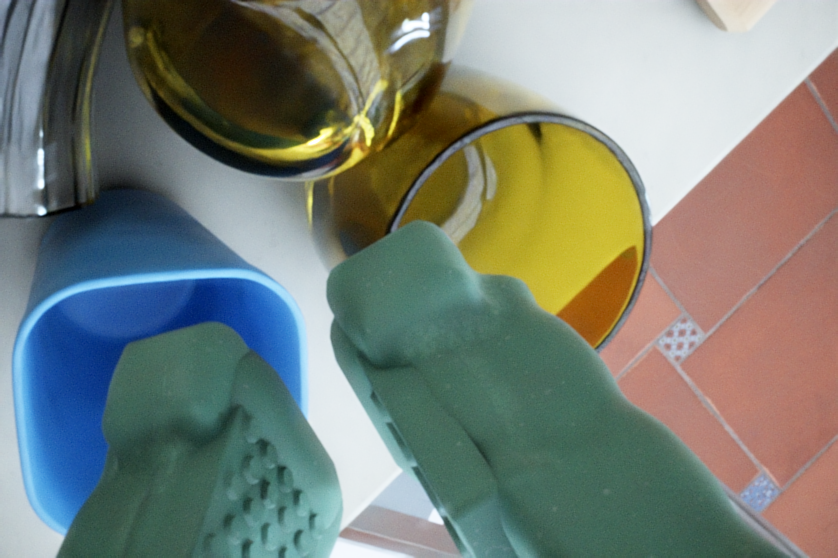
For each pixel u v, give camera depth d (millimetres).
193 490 118
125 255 256
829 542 1787
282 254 354
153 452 125
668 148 388
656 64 375
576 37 363
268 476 128
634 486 96
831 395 1683
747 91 390
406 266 121
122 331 343
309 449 135
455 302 120
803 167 1526
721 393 1612
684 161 392
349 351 125
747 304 1573
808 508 1746
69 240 279
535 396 110
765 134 1488
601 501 96
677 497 94
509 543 104
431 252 122
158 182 334
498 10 351
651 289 1512
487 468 103
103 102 321
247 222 347
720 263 1534
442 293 120
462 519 101
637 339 1532
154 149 330
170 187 336
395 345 120
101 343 338
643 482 96
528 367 113
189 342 127
